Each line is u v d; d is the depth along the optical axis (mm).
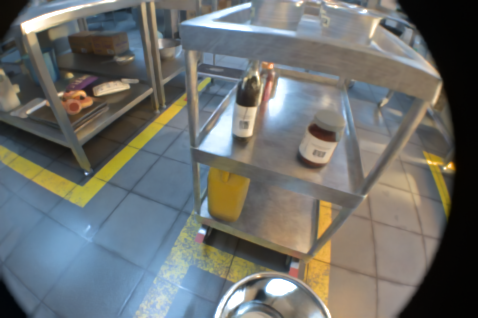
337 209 1022
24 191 1044
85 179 1127
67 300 689
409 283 730
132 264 810
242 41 338
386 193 1098
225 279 781
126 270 791
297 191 503
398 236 902
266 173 505
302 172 532
